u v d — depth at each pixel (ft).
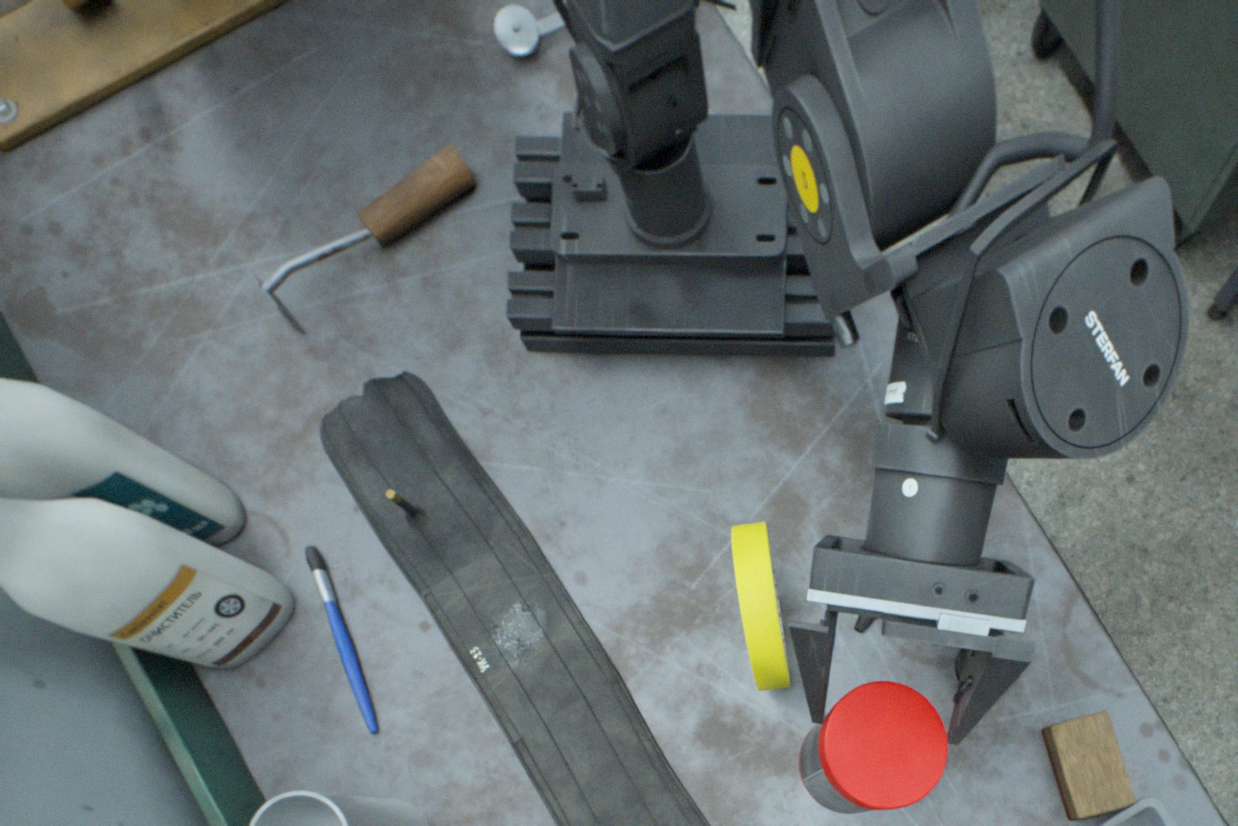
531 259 1.765
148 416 1.843
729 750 1.785
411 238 1.871
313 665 1.801
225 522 1.765
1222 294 4.679
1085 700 1.791
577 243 1.674
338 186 1.881
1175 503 4.785
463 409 1.842
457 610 1.789
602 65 1.250
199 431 1.840
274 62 1.903
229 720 1.793
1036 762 1.782
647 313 1.698
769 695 1.794
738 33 5.003
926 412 0.863
